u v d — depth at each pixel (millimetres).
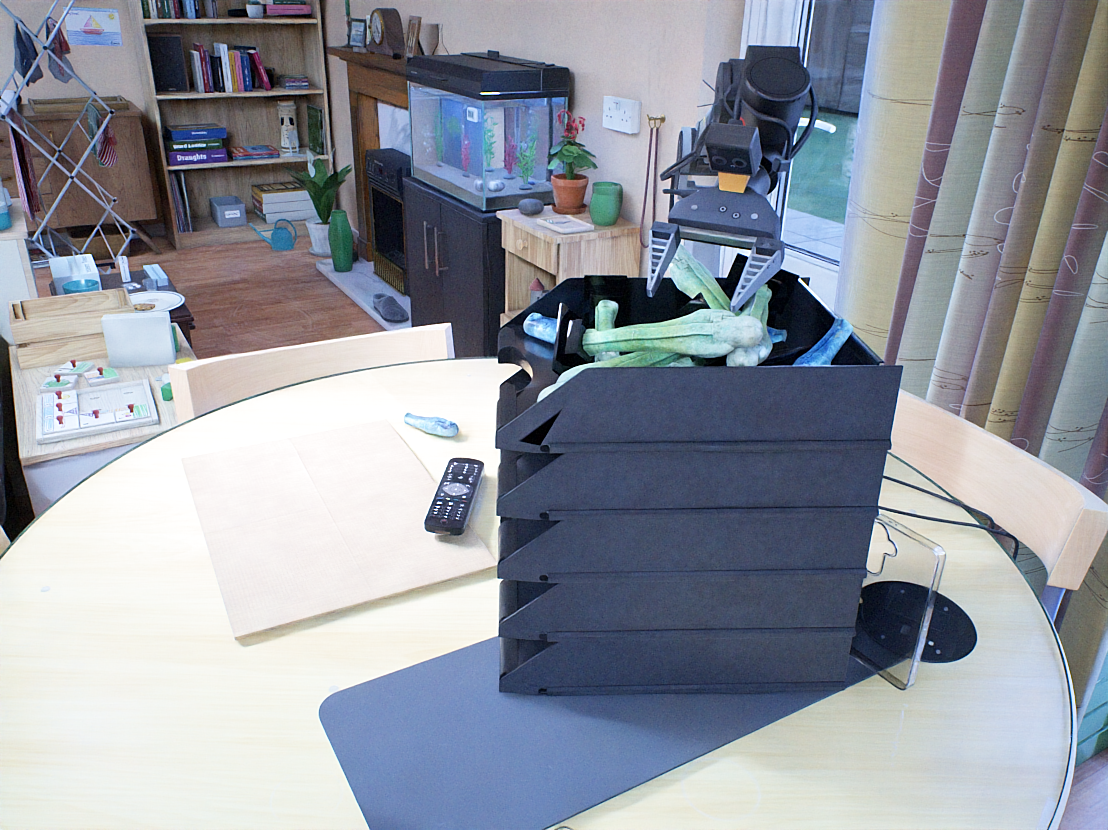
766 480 771
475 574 1048
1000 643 957
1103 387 1428
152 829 729
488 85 2702
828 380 734
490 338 3016
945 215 1605
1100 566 1490
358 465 1252
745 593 821
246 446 1295
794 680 865
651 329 762
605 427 744
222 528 1104
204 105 4997
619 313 921
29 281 2297
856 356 788
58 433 1849
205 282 4416
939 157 1609
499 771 777
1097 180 1323
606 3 2641
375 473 1233
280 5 4767
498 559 807
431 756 791
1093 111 1327
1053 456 1458
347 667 903
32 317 2290
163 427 1916
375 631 954
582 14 2758
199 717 839
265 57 5057
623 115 2620
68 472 1849
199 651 920
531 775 774
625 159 2712
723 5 2299
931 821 752
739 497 777
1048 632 975
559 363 793
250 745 810
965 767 804
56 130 4337
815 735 835
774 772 795
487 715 836
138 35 4557
